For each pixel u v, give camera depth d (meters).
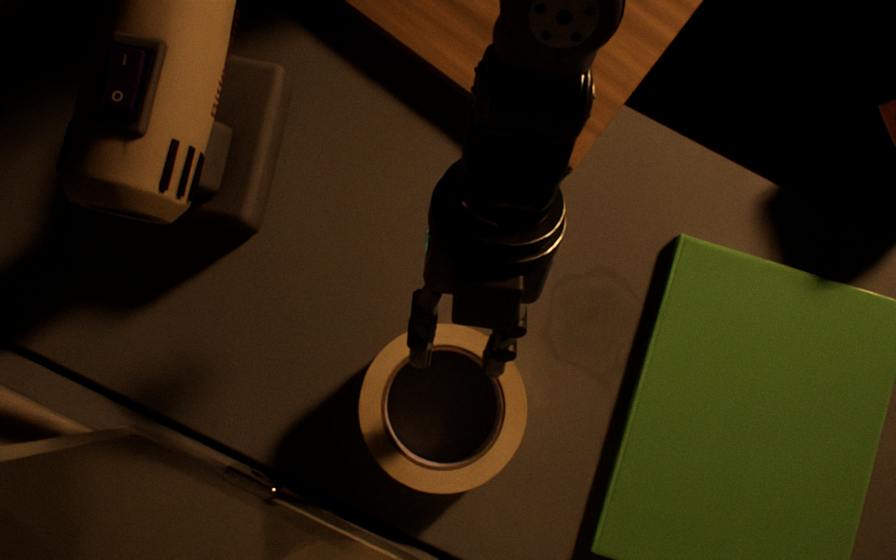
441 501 0.641
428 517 0.640
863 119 0.649
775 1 0.691
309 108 0.674
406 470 0.605
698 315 0.650
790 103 0.681
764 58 0.685
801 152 0.676
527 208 0.443
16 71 0.674
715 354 0.647
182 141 0.473
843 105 0.681
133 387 0.647
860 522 0.644
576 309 0.659
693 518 0.633
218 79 0.494
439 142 0.673
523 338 0.656
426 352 0.562
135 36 0.461
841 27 0.689
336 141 0.672
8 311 0.652
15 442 0.431
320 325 0.655
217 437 0.644
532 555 0.638
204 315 0.654
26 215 0.661
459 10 0.668
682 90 0.681
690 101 0.680
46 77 0.674
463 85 0.661
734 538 0.631
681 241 0.657
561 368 0.654
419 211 0.666
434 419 0.648
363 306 0.657
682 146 0.676
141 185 0.459
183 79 0.470
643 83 0.681
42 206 0.662
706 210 0.670
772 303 0.652
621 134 0.676
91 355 0.649
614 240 0.666
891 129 0.627
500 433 0.609
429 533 0.638
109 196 0.459
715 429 0.640
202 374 0.649
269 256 0.660
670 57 0.684
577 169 0.672
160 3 0.467
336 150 0.671
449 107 0.676
